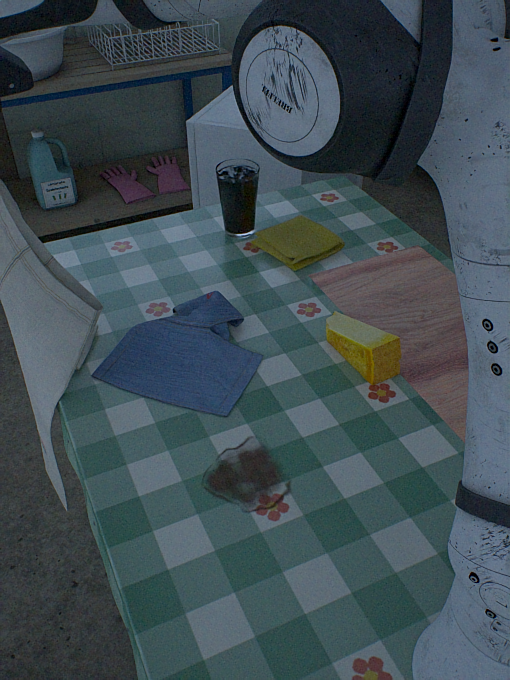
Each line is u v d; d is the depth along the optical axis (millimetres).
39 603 1572
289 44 332
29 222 2538
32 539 1708
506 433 416
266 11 340
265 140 378
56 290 971
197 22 2540
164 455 941
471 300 410
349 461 927
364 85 328
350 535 835
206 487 896
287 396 1029
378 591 776
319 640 732
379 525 846
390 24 329
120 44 2539
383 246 1365
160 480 906
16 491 1827
